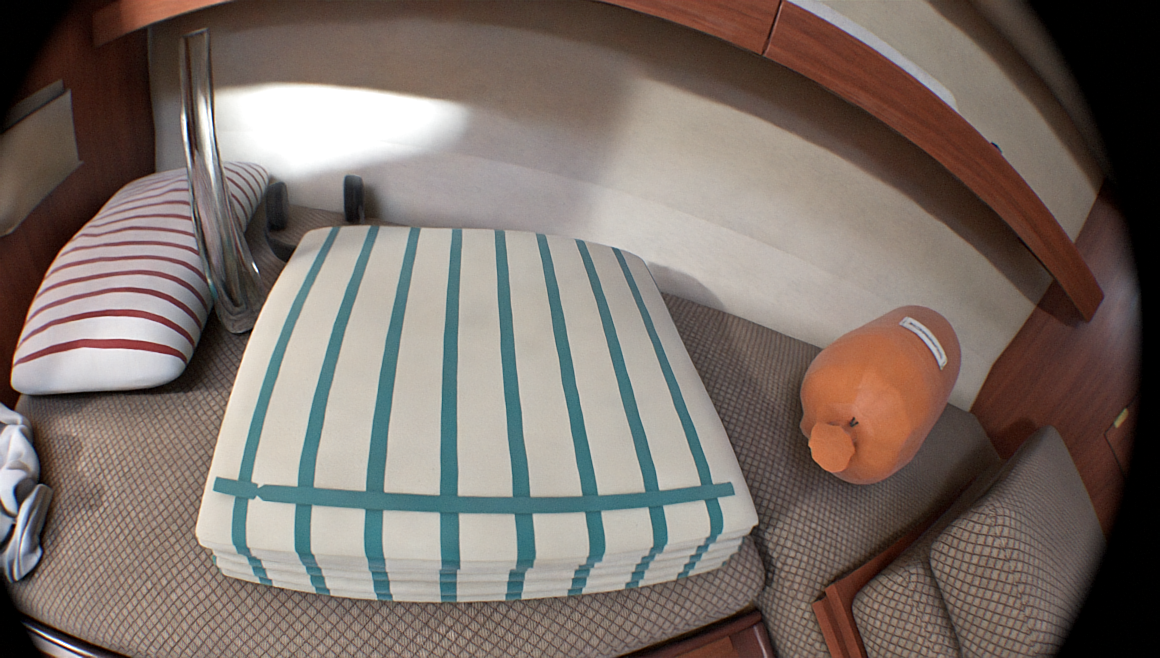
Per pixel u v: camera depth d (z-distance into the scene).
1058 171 0.317
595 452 0.328
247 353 0.320
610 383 0.379
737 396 0.529
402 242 0.465
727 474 0.335
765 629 0.387
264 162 0.657
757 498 0.437
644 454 0.334
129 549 0.225
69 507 0.212
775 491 0.436
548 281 0.452
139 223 0.360
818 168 0.538
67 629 0.144
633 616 0.319
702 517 0.307
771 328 0.708
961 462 0.528
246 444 0.261
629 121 0.572
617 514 0.298
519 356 0.380
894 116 0.298
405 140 0.634
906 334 0.400
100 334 0.273
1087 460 0.330
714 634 0.362
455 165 0.652
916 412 0.345
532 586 0.298
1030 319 0.520
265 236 0.520
